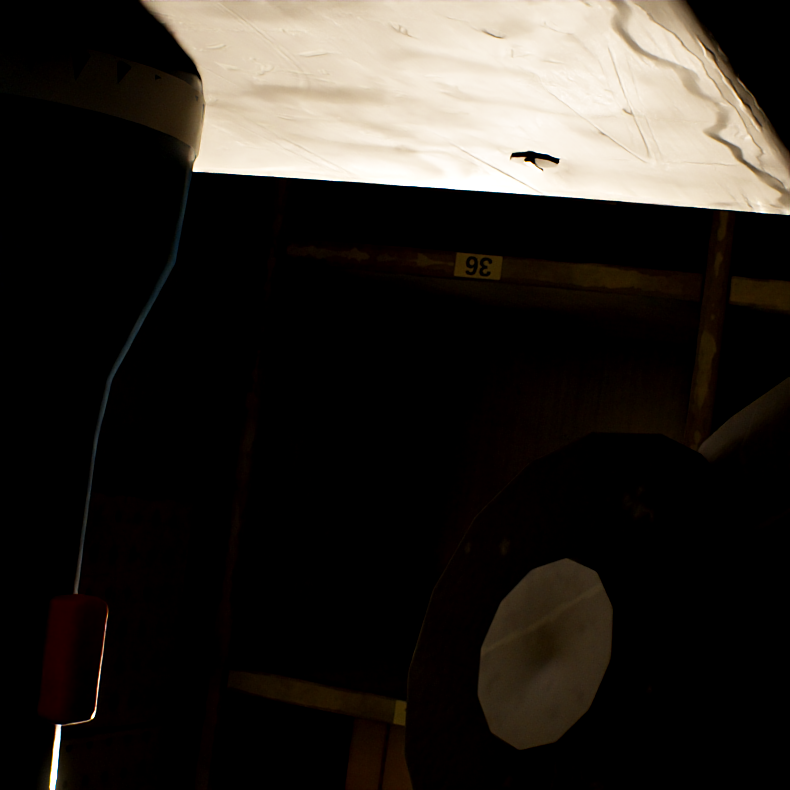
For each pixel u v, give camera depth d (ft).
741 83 0.754
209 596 4.195
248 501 4.106
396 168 1.089
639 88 0.782
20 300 0.813
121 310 0.856
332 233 4.379
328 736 4.715
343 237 4.445
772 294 3.680
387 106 0.902
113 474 3.711
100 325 0.848
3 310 0.812
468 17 0.701
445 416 5.183
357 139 1.008
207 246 3.994
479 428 5.139
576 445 0.169
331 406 4.493
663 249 4.589
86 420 0.865
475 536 0.177
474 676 0.169
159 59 0.841
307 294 4.281
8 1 0.772
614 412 4.988
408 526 5.111
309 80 0.864
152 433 3.851
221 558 4.119
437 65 0.794
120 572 3.680
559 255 5.094
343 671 4.275
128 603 3.726
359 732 4.124
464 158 1.022
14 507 0.830
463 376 5.173
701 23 0.669
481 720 0.166
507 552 0.172
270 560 4.249
